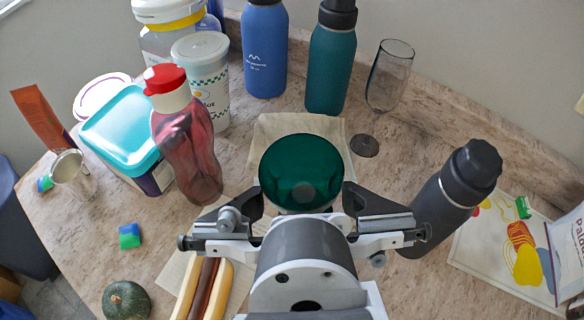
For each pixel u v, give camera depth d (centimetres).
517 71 39.5
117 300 29.7
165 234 41.5
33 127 40.1
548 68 34.7
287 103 60.4
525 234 40.7
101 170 48.3
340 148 52.2
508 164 47.4
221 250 18.6
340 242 15.1
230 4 68.2
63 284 109.4
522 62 37.8
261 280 12.3
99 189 45.4
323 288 12.1
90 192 42.2
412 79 51.5
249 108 59.2
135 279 36.5
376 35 53.2
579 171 38.1
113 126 41.2
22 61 93.6
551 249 37.7
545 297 32.1
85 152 50.8
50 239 38.5
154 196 44.5
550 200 44.3
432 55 48.9
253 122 56.7
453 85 50.1
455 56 46.0
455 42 44.3
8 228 79.8
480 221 43.1
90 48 126.8
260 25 47.4
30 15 86.6
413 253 37.7
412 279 37.7
